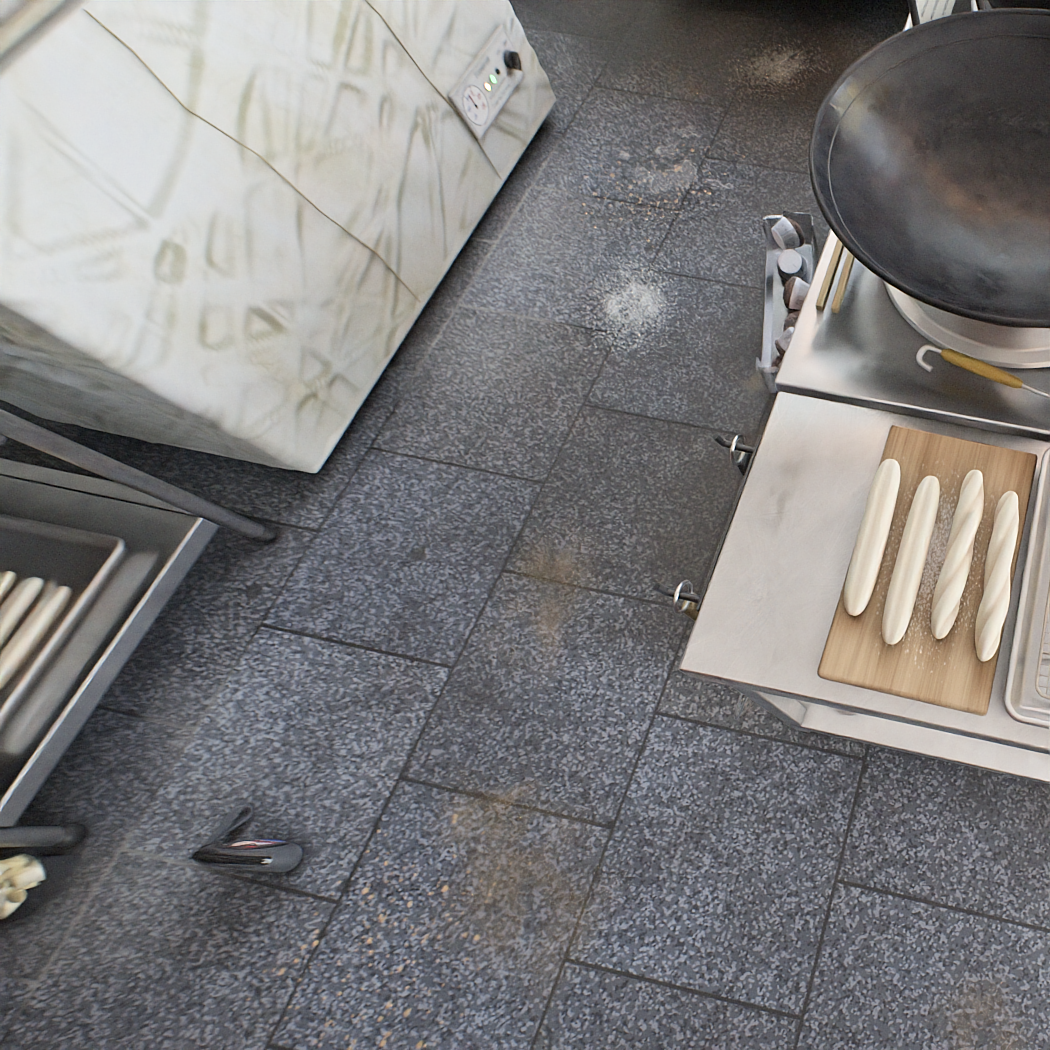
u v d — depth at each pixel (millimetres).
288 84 1212
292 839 1177
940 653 693
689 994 1097
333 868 1161
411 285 1530
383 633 1319
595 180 1796
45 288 965
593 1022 1081
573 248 1704
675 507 1432
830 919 1141
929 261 923
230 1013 1079
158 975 1098
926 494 742
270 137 1203
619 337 1600
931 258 929
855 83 907
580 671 1296
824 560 751
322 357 1364
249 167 1180
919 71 957
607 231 1728
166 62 1049
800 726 1142
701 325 1617
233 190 1161
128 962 1104
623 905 1145
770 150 1849
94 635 1170
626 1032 1076
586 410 1521
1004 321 740
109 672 1168
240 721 1252
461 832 1185
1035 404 911
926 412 908
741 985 1103
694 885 1158
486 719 1259
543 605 1345
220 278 1168
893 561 731
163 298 1098
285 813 1193
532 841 1181
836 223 799
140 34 1012
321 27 1250
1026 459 781
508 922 1133
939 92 976
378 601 1344
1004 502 738
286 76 1207
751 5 2093
